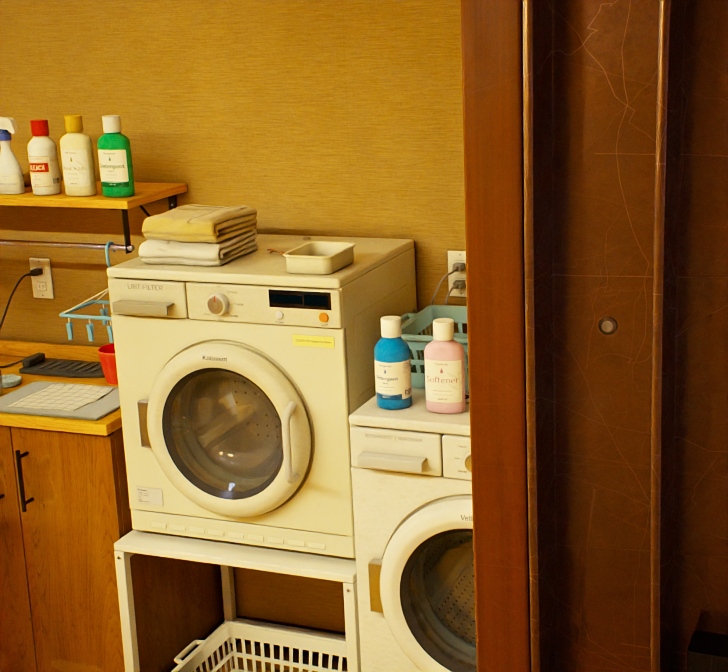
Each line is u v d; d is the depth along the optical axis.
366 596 2.979
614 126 0.472
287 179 3.462
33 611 3.544
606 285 0.489
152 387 3.163
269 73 3.402
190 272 3.069
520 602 0.513
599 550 0.518
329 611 3.771
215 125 3.502
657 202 0.447
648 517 0.506
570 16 0.468
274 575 3.813
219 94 3.474
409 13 3.216
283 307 2.990
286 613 3.831
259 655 3.836
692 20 0.453
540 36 0.458
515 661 0.520
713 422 0.487
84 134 3.393
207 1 3.417
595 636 0.528
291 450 3.034
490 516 0.508
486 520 0.509
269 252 3.246
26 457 3.415
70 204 3.384
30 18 3.636
